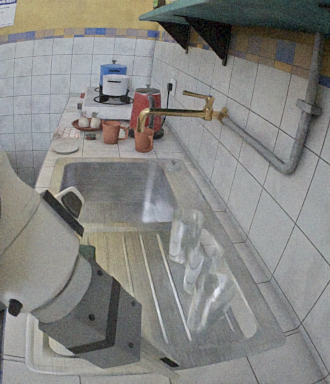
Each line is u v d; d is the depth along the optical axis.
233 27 0.813
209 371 0.438
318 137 0.493
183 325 0.530
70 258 0.199
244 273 0.667
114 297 0.255
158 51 1.818
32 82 1.867
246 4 0.363
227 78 0.861
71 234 0.216
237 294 0.610
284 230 0.606
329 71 0.437
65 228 0.212
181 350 0.475
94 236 0.728
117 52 1.912
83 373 0.398
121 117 1.533
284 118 0.597
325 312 0.452
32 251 0.176
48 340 0.447
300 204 0.553
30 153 2.144
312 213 0.516
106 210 1.125
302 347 0.482
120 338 0.229
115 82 1.463
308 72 0.497
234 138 0.835
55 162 1.045
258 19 0.511
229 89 0.852
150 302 0.572
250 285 0.634
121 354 0.226
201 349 0.478
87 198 1.149
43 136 2.103
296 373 0.425
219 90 0.923
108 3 1.697
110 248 0.699
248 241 0.760
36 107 1.973
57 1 1.586
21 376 0.356
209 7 0.486
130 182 1.160
